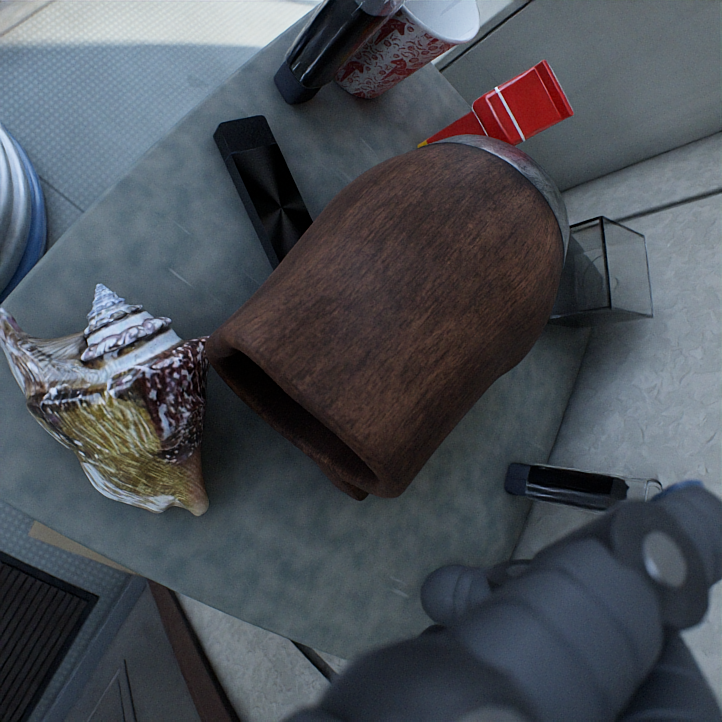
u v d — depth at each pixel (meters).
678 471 0.304
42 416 0.176
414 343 0.168
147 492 0.207
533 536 0.365
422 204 0.184
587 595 0.059
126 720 0.679
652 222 0.484
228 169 0.260
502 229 0.187
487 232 0.183
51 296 0.206
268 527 0.254
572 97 0.544
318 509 0.272
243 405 0.254
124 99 1.110
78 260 0.214
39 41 0.997
